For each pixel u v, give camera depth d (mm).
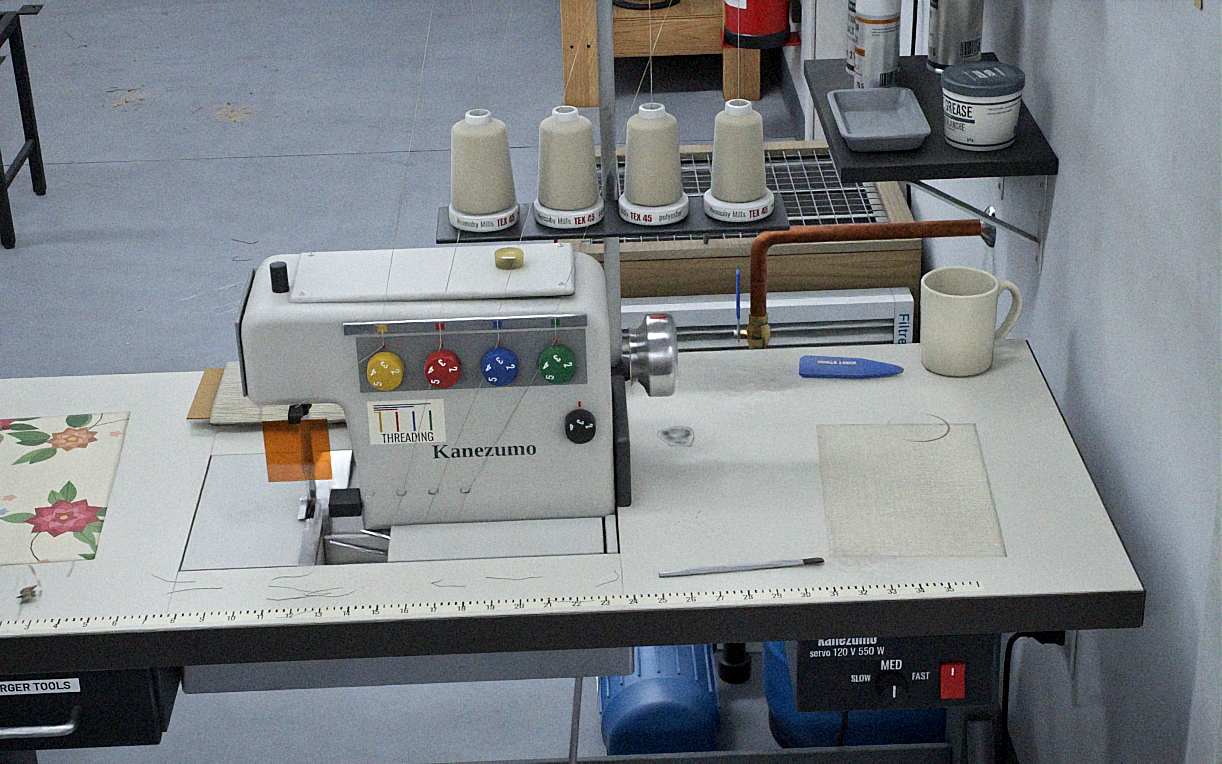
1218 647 1855
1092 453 2330
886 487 2108
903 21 3497
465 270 2037
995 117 2438
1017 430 2205
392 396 2016
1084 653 2406
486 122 2145
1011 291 2327
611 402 2038
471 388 2014
